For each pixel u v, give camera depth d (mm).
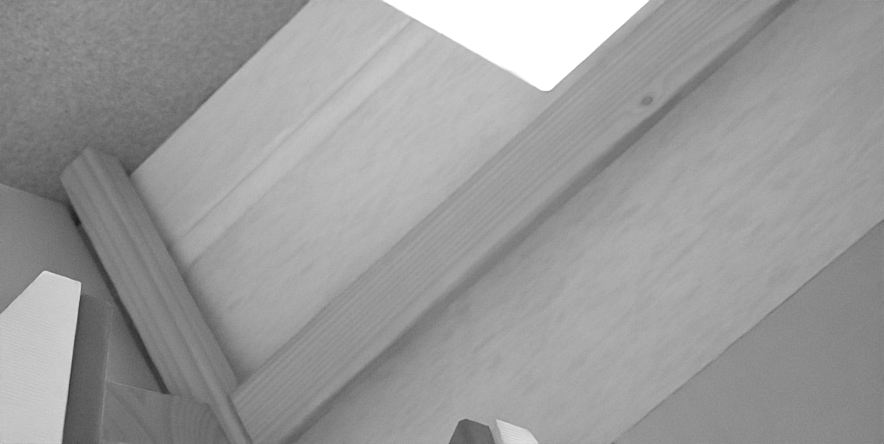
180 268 1856
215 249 1848
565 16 623
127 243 1787
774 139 1570
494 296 1676
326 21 1818
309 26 1828
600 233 1635
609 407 1596
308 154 1811
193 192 1858
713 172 1592
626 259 1617
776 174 1563
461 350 1681
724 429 975
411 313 1620
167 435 1599
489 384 1660
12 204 1808
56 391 90
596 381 1607
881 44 1540
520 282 1665
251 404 1686
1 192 1808
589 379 1611
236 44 1833
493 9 601
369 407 1718
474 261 1599
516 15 610
